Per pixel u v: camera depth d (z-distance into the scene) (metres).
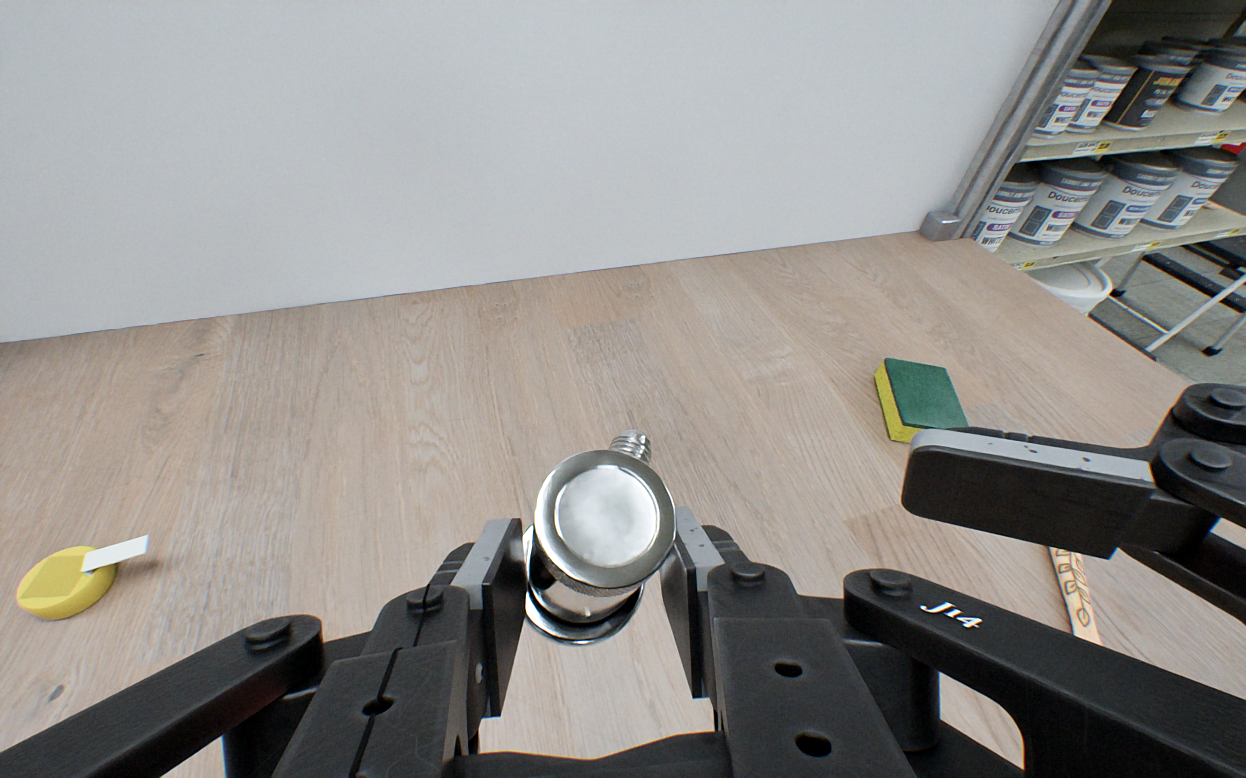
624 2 0.527
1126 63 1.067
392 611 0.072
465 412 0.541
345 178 0.560
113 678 0.354
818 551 0.456
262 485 0.466
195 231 0.550
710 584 0.075
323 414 0.527
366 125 0.532
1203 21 1.506
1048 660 0.054
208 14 0.439
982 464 0.103
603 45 0.548
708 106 0.630
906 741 0.067
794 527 0.471
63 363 0.552
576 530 0.094
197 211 0.538
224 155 0.512
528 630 0.394
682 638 0.092
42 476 0.457
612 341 0.637
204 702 0.054
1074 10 0.663
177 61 0.454
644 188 0.679
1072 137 1.092
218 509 0.446
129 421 0.505
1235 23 1.547
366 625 0.389
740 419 0.560
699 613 0.083
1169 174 1.297
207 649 0.065
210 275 0.586
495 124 0.569
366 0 0.465
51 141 0.464
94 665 0.359
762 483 0.503
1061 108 1.031
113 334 0.588
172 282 0.579
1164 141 1.174
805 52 0.621
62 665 0.357
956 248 0.862
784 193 0.755
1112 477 0.094
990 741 0.362
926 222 0.876
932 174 0.818
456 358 0.598
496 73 0.536
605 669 0.378
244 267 0.591
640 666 0.381
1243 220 1.586
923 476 0.111
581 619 0.114
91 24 0.422
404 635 0.066
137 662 0.362
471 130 0.566
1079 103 1.031
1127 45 1.483
